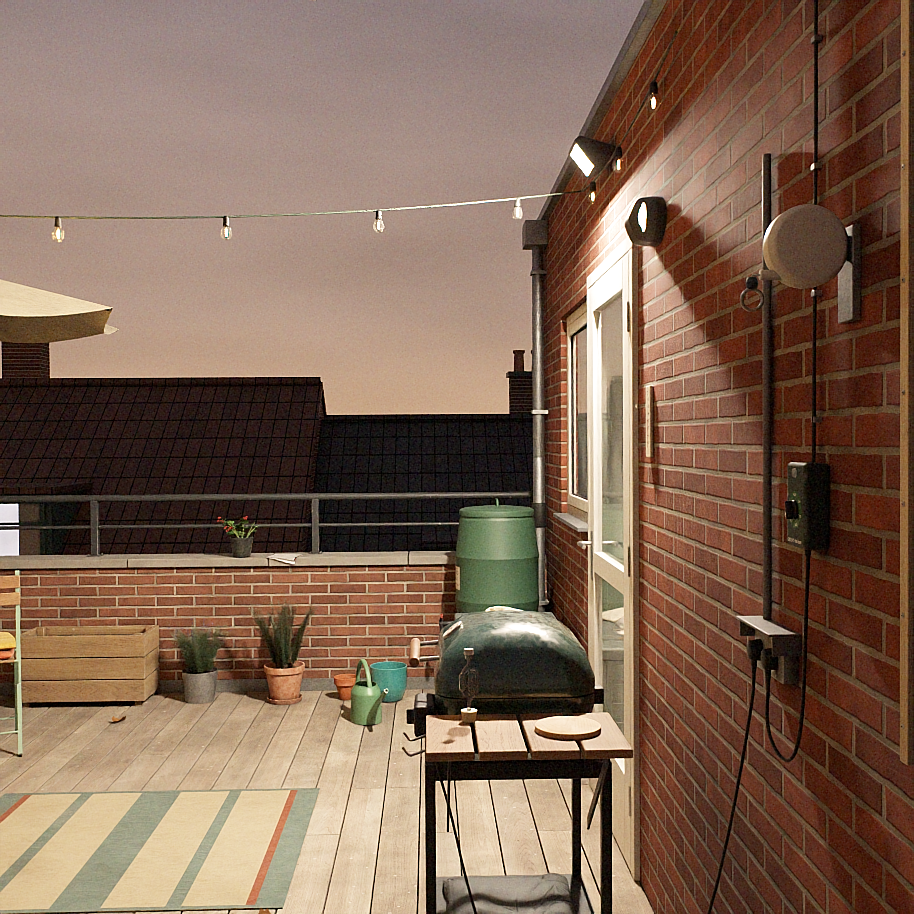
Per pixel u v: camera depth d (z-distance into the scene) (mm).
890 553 1528
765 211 2032
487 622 2591
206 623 5964
